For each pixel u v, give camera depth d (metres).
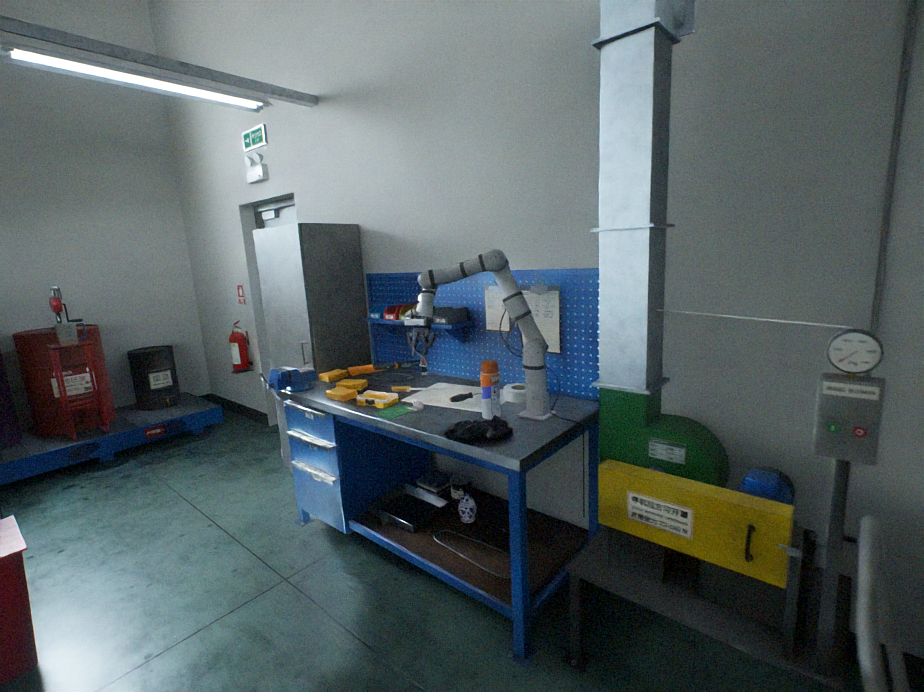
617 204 1.683
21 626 1.854
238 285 4.477
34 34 2.132
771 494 1.421
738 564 1.349
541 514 2.483
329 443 2.466
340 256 3.036
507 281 2.005
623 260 1.704
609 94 1.635
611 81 1.623
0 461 3.504
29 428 4.238
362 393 2.512
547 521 2.416
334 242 2.993
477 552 2.195
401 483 2.801
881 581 1.029
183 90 2.650
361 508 2.585
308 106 3.226
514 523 1.714
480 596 1.935
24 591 1.851
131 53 2.404
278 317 3.142
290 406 2.601
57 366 3.722
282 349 3.184
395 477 2.760
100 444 3.899
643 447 1.780
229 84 2.773
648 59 1.536
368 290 3.135
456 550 2.218
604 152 1.681
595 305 2.108
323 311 2.974
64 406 3.921
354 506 2.546
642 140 1.591
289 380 2.601
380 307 2.966
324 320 2.985
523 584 1.752
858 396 1.093
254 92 2.885
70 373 3.977
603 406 1.859
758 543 1.304
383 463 2.679
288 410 2.707
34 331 4.158
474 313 2.581
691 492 1.400
